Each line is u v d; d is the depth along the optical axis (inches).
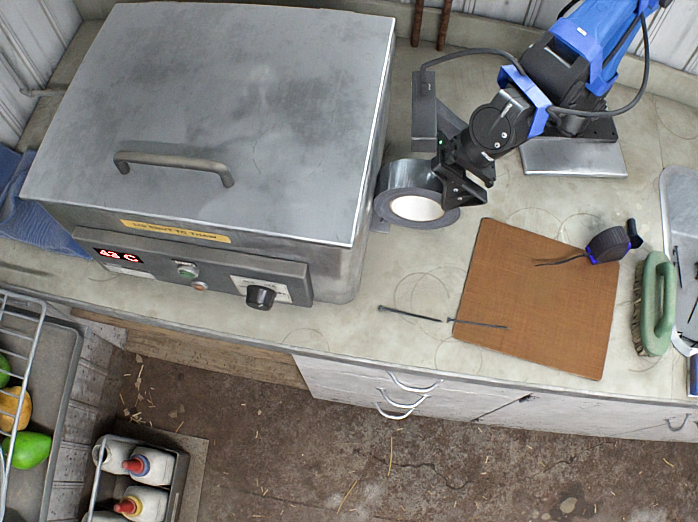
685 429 48.19
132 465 49.51
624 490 60.72
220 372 63.29
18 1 32.96
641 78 37.92
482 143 23.81
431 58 39.80
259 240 25.48
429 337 32.31
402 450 63.56
